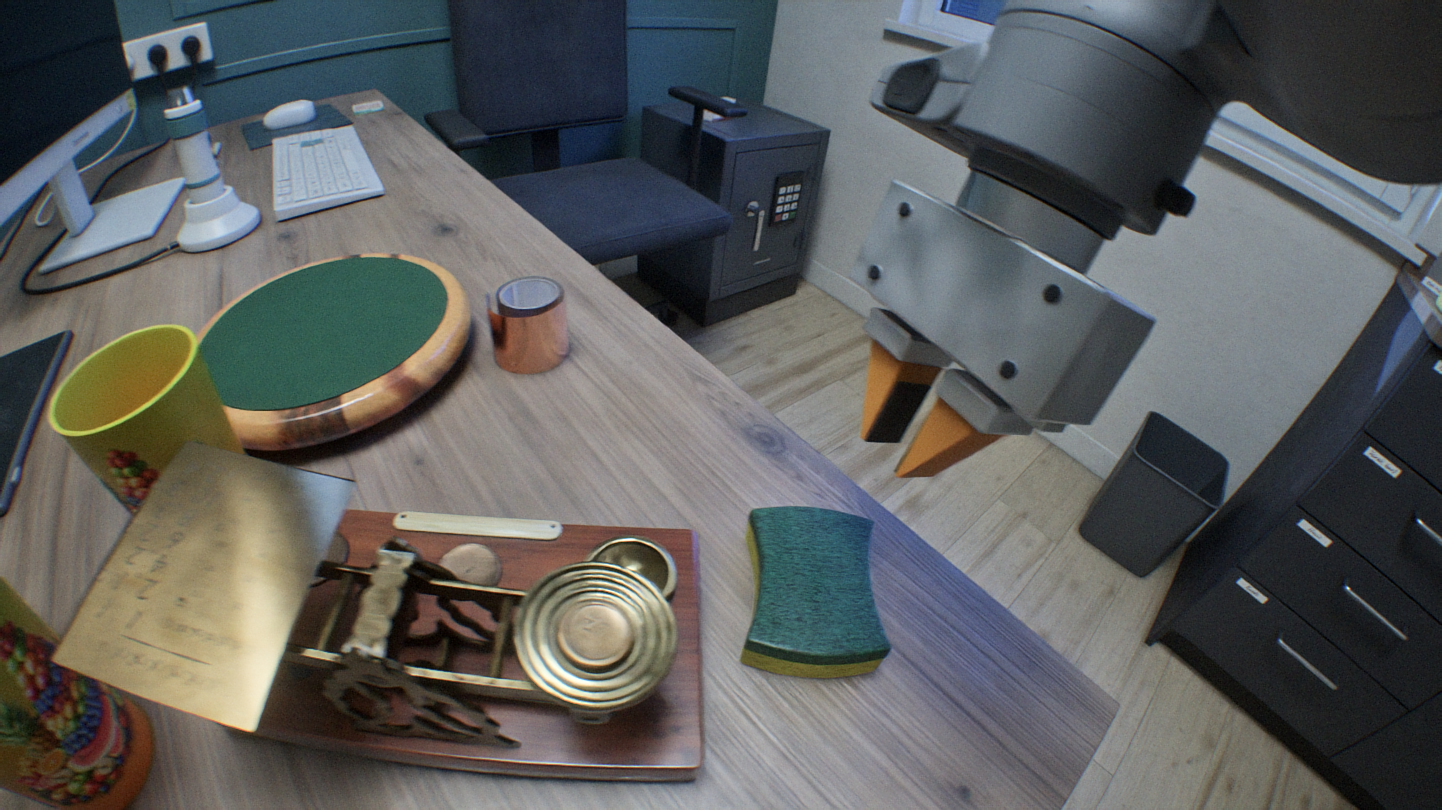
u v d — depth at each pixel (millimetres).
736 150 1453
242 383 310
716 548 322
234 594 145
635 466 360
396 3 1027
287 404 303
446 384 392
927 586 318
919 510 1349
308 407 306
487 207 622
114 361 202
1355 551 701
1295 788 830
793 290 2019
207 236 490
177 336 217
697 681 234
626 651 175
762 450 385
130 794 153
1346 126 101
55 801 119
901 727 254
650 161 1685
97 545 238
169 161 715
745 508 346
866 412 254
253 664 134
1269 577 838
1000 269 186
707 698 256
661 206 1220
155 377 223
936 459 226
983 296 192
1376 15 62
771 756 238
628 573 195
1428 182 101
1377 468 644
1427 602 601
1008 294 183
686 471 362
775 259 1834
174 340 218
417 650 223
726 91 1812
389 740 191
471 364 412
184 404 196
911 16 1462
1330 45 77
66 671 135
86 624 113
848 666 261
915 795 229
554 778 217
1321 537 744
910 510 1346
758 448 386
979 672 279
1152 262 1211
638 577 195
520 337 389
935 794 230
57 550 226
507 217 606
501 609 186
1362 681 714
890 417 251
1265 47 98
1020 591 1199
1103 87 143
